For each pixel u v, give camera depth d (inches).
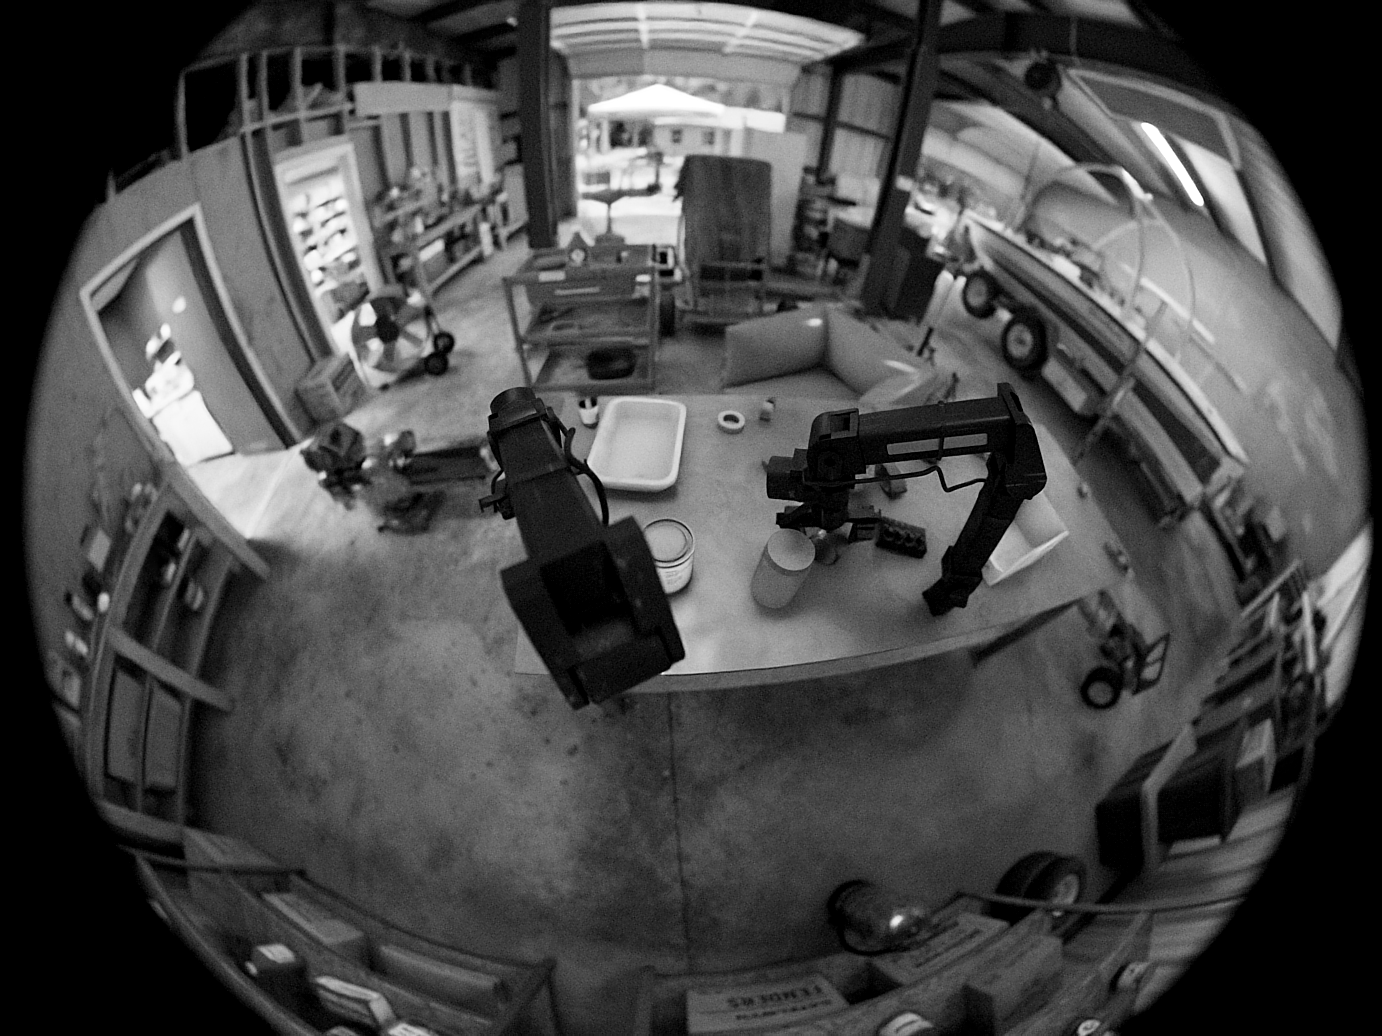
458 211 132.25
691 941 28.53
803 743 47.11
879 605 25.40
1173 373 53.58
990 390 112.70
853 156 199.45
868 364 62.30
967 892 27.64
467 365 98.83
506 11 65.63
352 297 138.12
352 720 40.33
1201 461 47.61
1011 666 53.10
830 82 151.59
